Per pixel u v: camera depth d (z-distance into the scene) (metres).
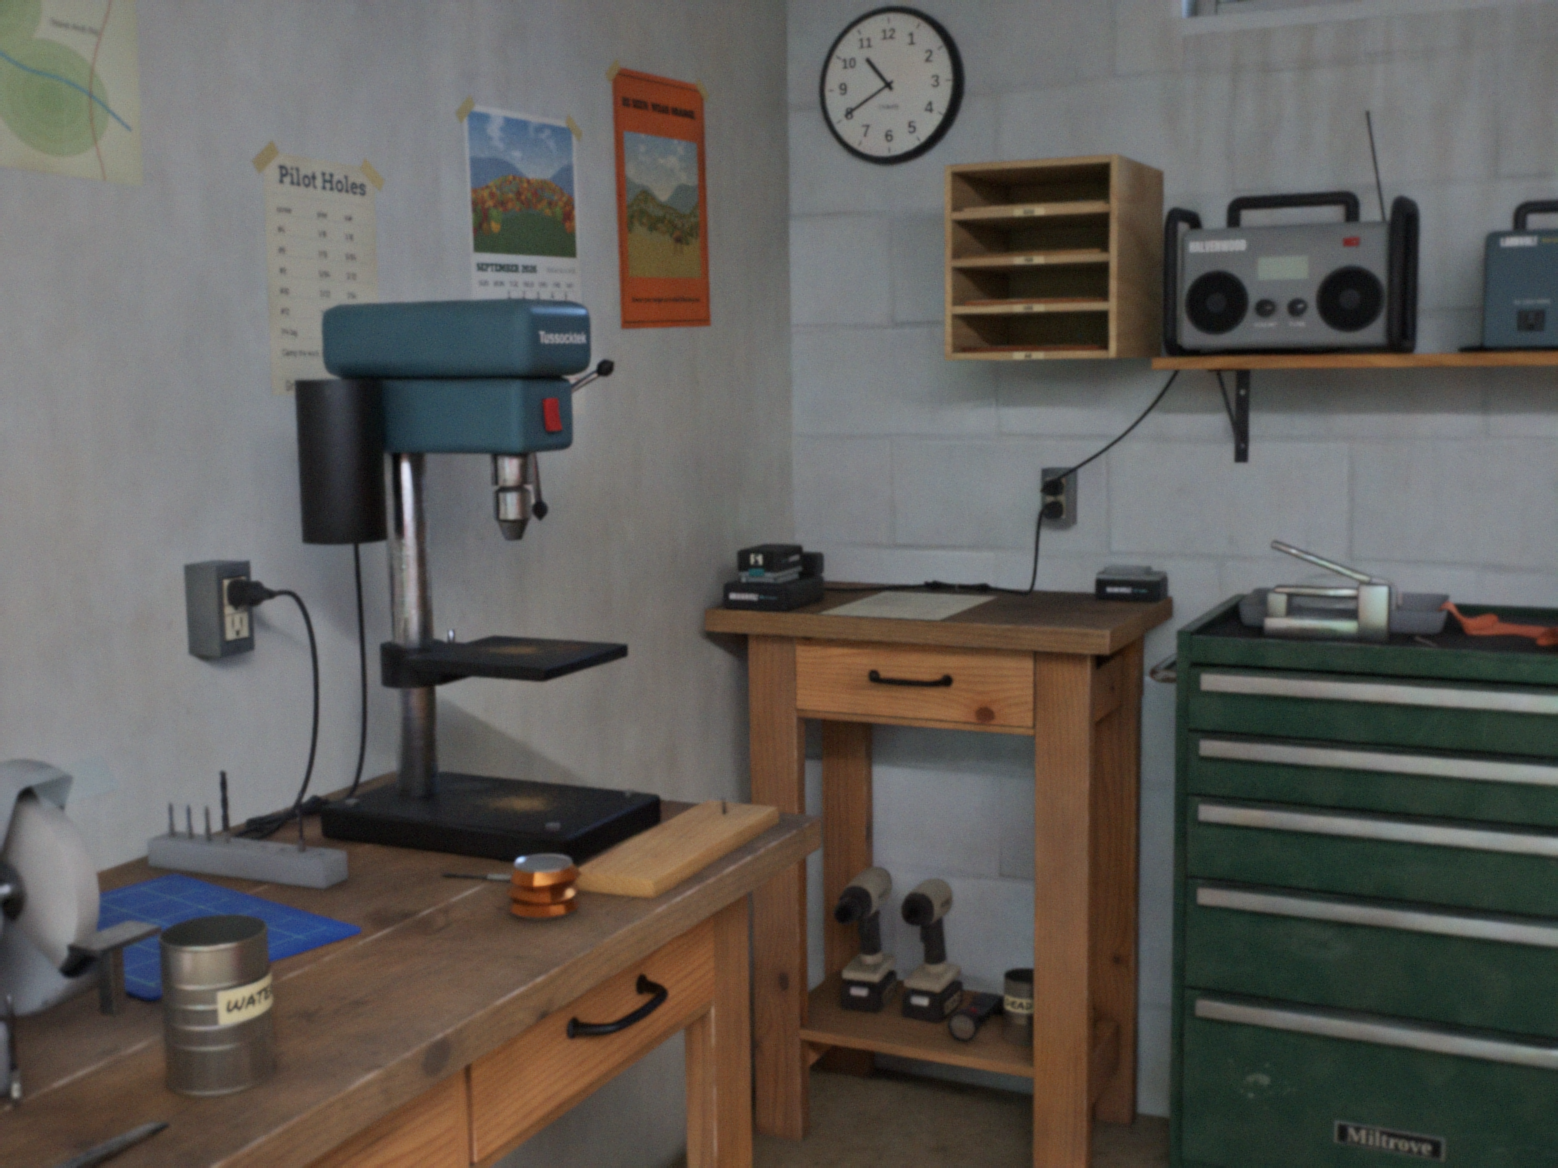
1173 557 3.045
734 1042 1.976
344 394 1.806
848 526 3.301
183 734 1.945
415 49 2.263
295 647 2.104
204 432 1.955
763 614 2.922
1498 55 2.732
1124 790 3.072
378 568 2.239
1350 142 2.837
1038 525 2.993
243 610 1.954
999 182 3.002
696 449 2.991
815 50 3.217
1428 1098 2.487
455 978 1.483
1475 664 2.412
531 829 1.821
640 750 2.861
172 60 1.890
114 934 1.293
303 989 1.462
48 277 1.754
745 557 2.940
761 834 1.921
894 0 3.140
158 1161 1.147
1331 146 2.850
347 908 1.679
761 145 3.165
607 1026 1.648
